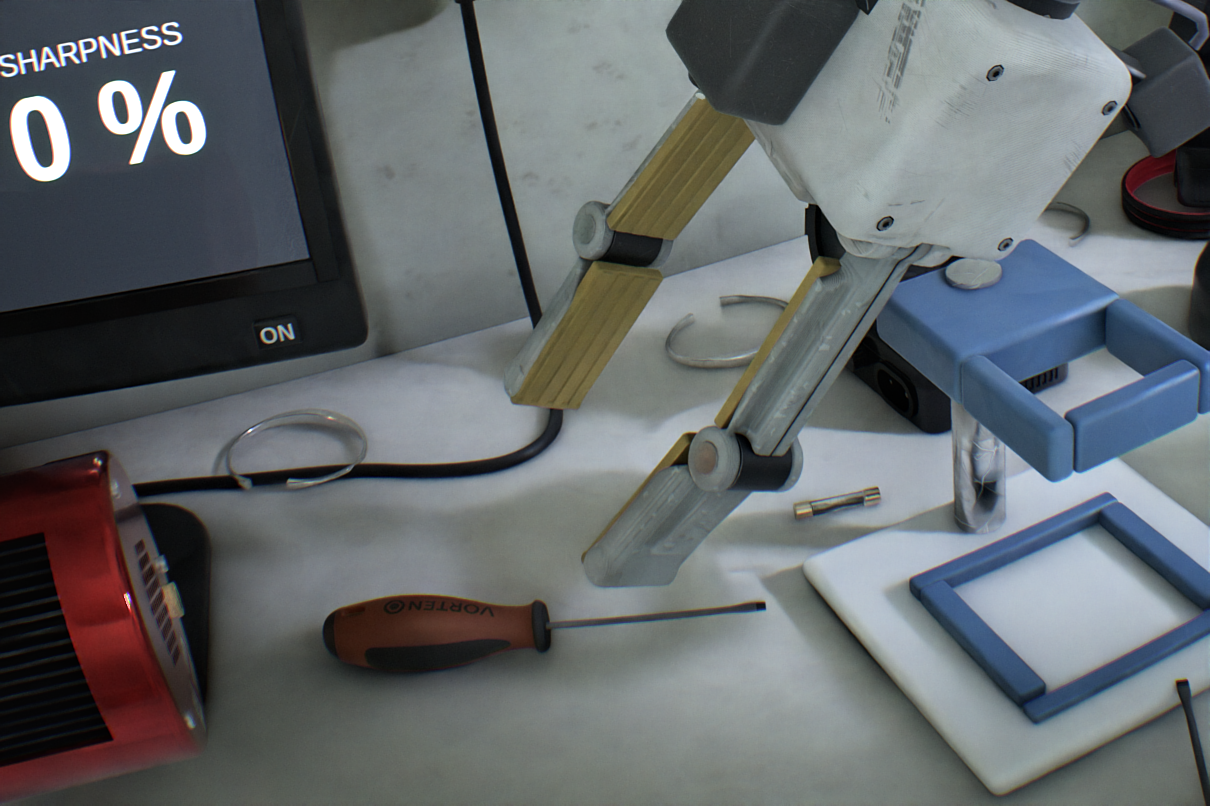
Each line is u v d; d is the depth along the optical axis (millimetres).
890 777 371
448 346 649
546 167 657
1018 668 384
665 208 408
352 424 577
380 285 639
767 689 415
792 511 505
